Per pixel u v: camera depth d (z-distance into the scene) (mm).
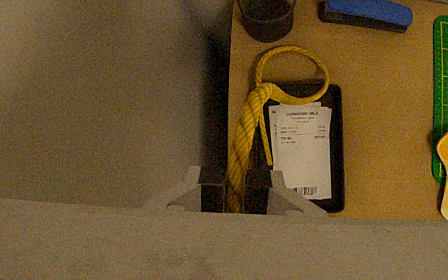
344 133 560
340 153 541
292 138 544
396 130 571
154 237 77
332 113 550
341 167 539
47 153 199
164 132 493
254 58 527
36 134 182
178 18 508
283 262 80
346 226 97
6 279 51
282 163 546
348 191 571
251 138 136
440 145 564
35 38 163
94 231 73
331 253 86
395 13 499
